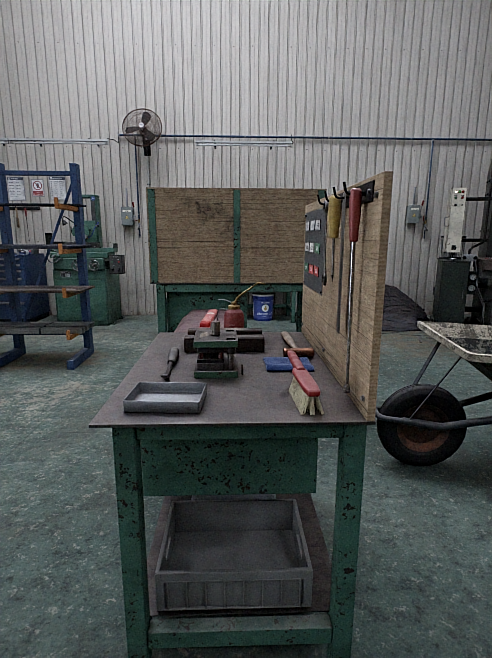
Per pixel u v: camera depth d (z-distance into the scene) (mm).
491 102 5684
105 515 1718
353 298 975
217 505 1338
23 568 1442
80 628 1221
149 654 1056
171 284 2537
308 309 1555
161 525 1403
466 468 2080
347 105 5630
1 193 3692
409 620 1251
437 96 5645
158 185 5781
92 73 5441
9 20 5282
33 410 2754
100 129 5604
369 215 859
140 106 5545
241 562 1228
